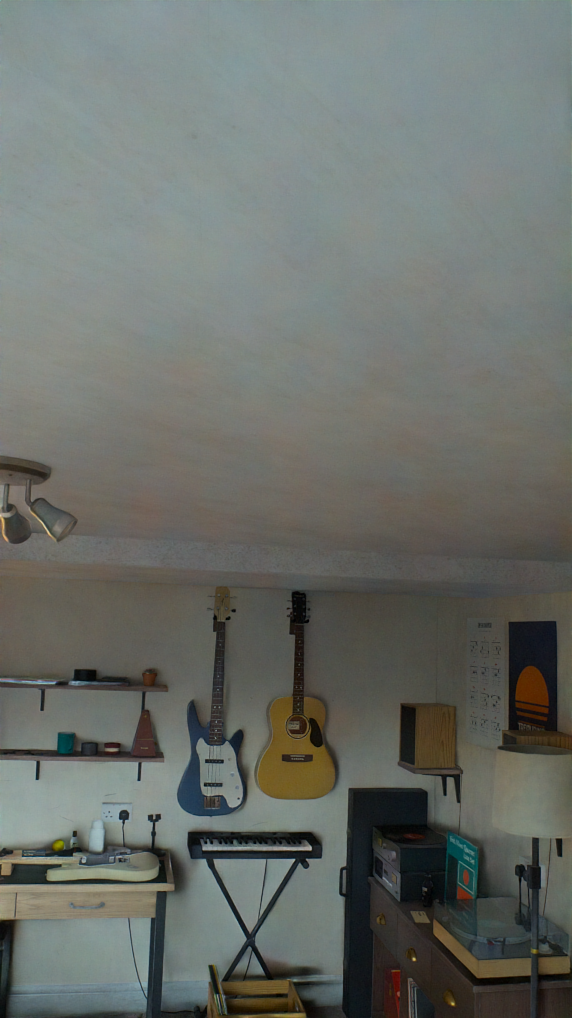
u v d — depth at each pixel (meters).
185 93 0.436
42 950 3.882
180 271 0.658
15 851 3.845
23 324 0.787
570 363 0.839
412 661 4.403
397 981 3.666
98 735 4.061
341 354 0.840
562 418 1.048
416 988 3.393
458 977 2.866
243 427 1.158
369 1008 3.956
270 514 2.007
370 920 3.894
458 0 0.363
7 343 0.842
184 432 1.200
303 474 1.485
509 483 1.497
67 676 4.071
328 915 4.147
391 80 0.419
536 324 0.739
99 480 1.623
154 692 4.138
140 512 2.056
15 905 3.374
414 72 0.413
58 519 1.472
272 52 0.402
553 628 3.221
